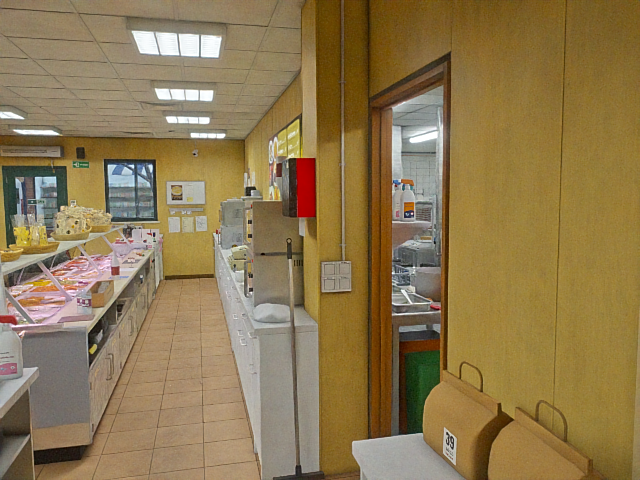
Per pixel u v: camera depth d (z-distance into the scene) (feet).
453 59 6.283
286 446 9.519
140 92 18.304
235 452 10.697
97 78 16.107
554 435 3.627
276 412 9.421
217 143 33.225
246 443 11.084
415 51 7.351
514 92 5.103
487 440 4.198
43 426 10.163
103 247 32.111
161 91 16.939
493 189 5.511
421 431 10.554
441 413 4.622
